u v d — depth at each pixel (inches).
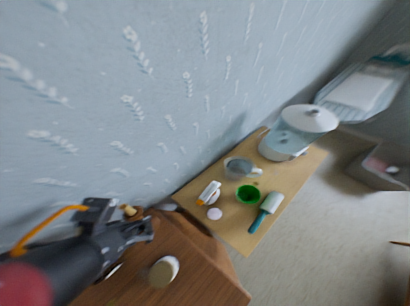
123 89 6.53
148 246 16.51
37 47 4.10
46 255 5.30
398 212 47.45
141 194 15.79
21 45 3.90
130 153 9.89
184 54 7.34
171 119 10.26
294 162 25.70
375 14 31.10
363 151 63.09
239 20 8.15
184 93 9.30
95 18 4.45
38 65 4.35
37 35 3.95
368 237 43.32
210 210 16.82
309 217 47.09
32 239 9.40
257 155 26.83
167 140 11.79
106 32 4.83
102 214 7.31
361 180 52.76
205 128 14.90
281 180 23.61
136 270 15.21
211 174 24.57
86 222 7.18
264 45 11.50
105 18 4.59
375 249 41.47
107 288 14.39
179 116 10.63
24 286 4.17
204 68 8.93
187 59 7.67
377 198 50.41
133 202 15.87
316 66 28.45
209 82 10.19
